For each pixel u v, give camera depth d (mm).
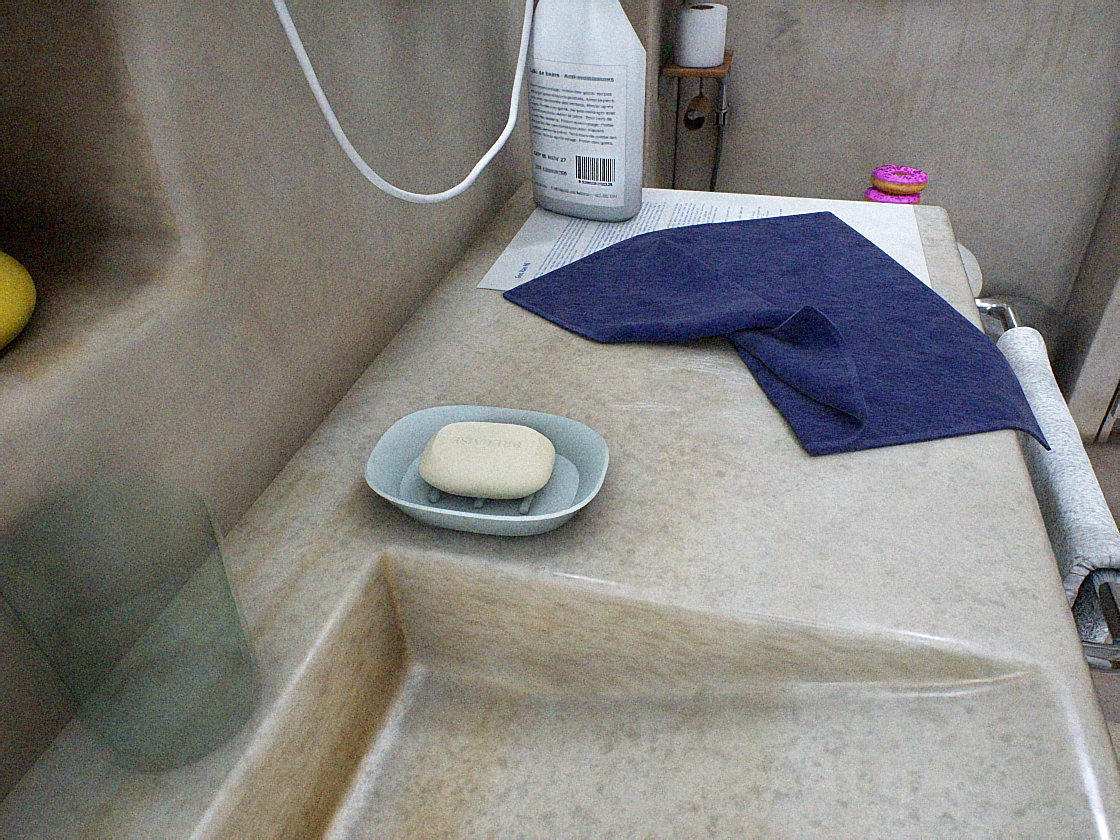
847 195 1893
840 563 390
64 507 316
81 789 308
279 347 444
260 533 419
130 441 345
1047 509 546
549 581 391
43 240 386
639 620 386
